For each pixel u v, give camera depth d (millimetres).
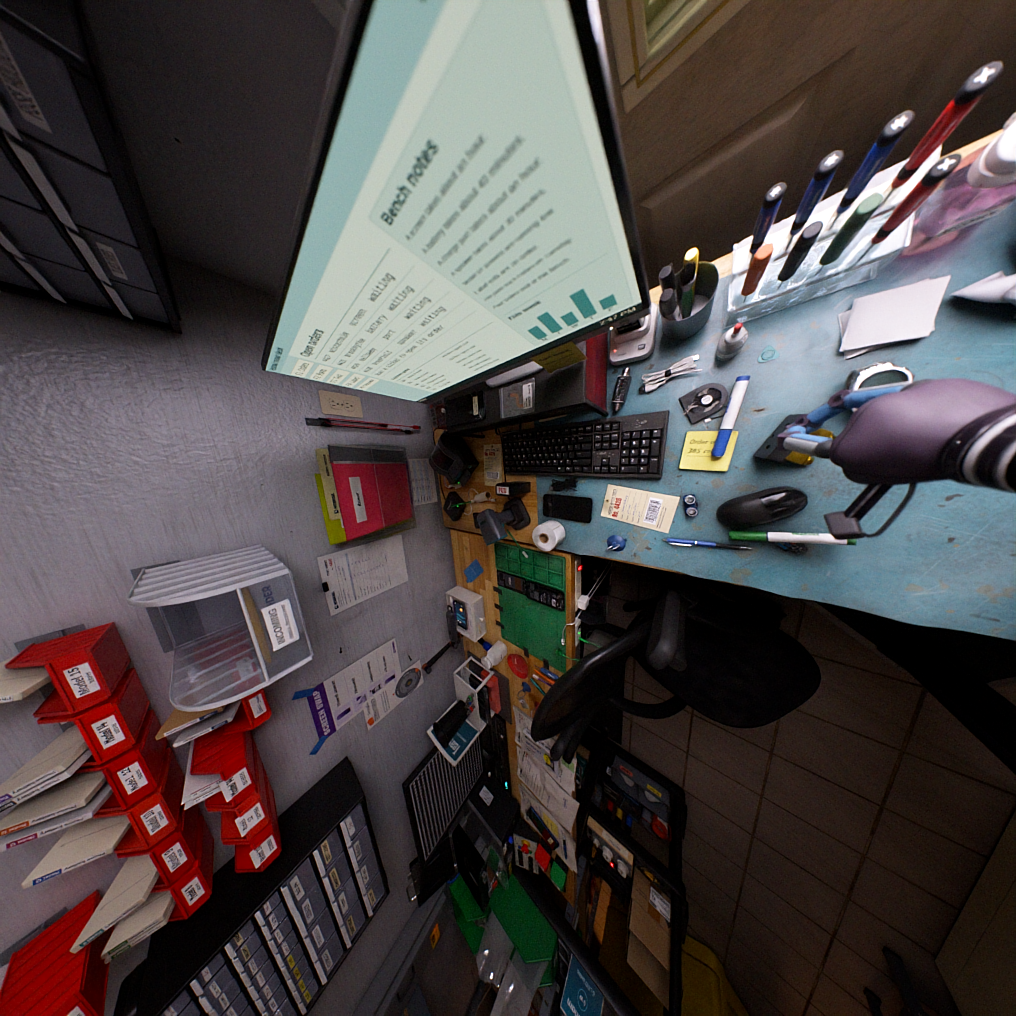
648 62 288
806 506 367
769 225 263
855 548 344
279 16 233
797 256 265
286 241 461
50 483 391
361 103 107
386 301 233
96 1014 359
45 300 368
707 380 414
